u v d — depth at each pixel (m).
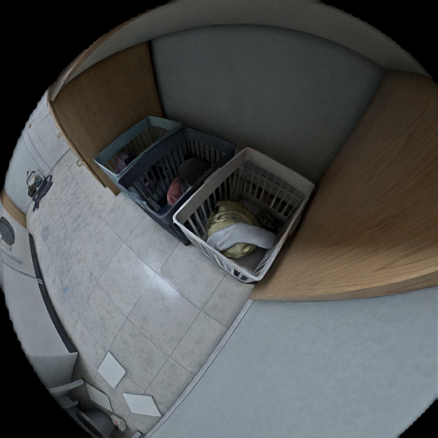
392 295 0.071
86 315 0.591
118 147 0.664
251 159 0.669
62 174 0.940
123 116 0.579
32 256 0.530
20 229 0.398
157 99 0.688
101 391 0.414
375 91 0.246
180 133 0.667
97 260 0.721
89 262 0.707
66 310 0.561
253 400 0.126
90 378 0.430
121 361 0.542
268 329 0.263
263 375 0.156
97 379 0.446
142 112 0.671
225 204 0.644
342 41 0.126
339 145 0.502
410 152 0.074
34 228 0.683
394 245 0.071
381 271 0.073
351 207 0.170
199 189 0.521
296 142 0.610
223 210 0.628
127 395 0.453
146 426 0.383
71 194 0.861
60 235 0.726
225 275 0.781
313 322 0.148
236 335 0.501
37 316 0.300
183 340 0.645
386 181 0.107
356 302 0.104
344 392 0.055
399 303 0.062
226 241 0.583
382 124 0.152
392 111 0.119
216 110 0.660
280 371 0.134
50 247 0.675
